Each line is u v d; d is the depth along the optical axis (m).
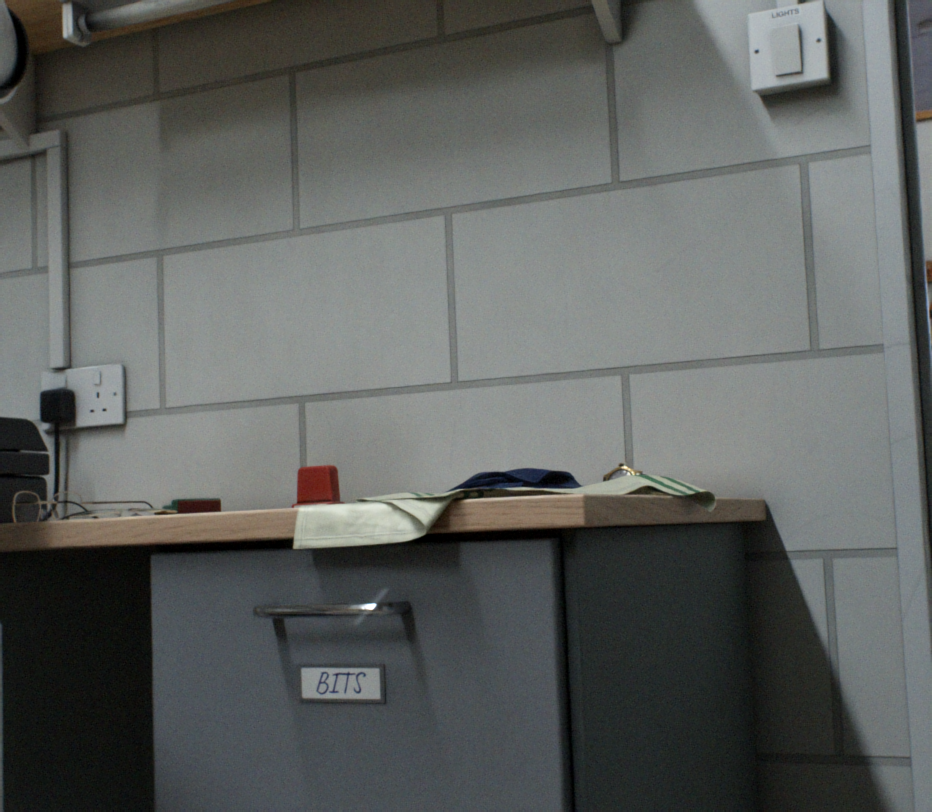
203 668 1.160
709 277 1.603
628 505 1.105
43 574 1.905
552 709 1.030
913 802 1.479
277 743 1.126
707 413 1.595
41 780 1.886
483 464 1.708
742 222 1.591
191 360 1.898
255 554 1.145
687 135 1.624
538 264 1.693
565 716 1.037
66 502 1.657
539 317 1.688
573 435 1.662
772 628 1.551
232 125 1.892
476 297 1.725
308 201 1.835
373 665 1.092
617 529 1.138
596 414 1.651
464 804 1.055
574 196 1.678
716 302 1.598
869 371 1.523
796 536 1.545
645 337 1.631
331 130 1.826
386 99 1.794
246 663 1.142
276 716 1.128
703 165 1.614
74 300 1.988
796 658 1.538
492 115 1.730
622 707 1.119
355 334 1.794
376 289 1.785
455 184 1.746
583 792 1.033
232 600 1.152
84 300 1.981
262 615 1.096
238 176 1.883
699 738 1.318
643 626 1.184
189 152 1.919
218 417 1.874
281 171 1.855
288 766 1.120
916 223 1.558
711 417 1.593
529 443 1.684
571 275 1.674
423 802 1.069
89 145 1.993
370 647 1.096
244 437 1.855
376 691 1.090
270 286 1.852
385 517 1.073
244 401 1.859
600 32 1.676
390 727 1.084
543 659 1.035
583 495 1.015
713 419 1.592
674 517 1.222
